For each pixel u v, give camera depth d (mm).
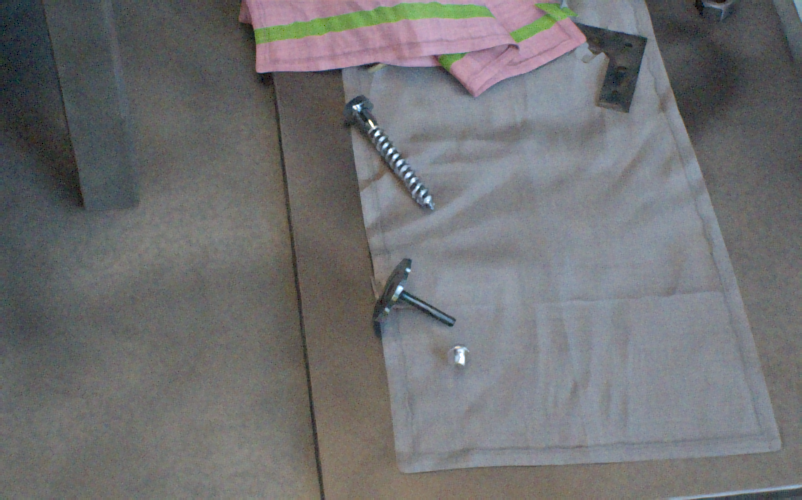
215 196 928
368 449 817
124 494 814
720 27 996
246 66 989
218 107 969
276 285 892
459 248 887
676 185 920
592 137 941
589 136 941
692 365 848
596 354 852
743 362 850
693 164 929
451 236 896
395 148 921
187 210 922
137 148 949
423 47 945
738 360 850
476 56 959
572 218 905
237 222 917
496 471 811
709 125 948
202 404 846
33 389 850
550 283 873
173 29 1007
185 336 871
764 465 814
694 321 864
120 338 870
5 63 988
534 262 881
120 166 892
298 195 914
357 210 908
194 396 849
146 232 913
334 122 947
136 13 1015
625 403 834
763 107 957
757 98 961
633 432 824
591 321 864
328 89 962
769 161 933
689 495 804
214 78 983
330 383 840
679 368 847
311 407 834
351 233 899
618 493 804
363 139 938
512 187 918
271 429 838
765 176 926
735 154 935
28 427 837
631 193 916
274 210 923
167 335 871
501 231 899
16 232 912
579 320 864
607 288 876
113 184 904
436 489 804
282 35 977
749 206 913
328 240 896
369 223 902
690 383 842
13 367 858
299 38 974
